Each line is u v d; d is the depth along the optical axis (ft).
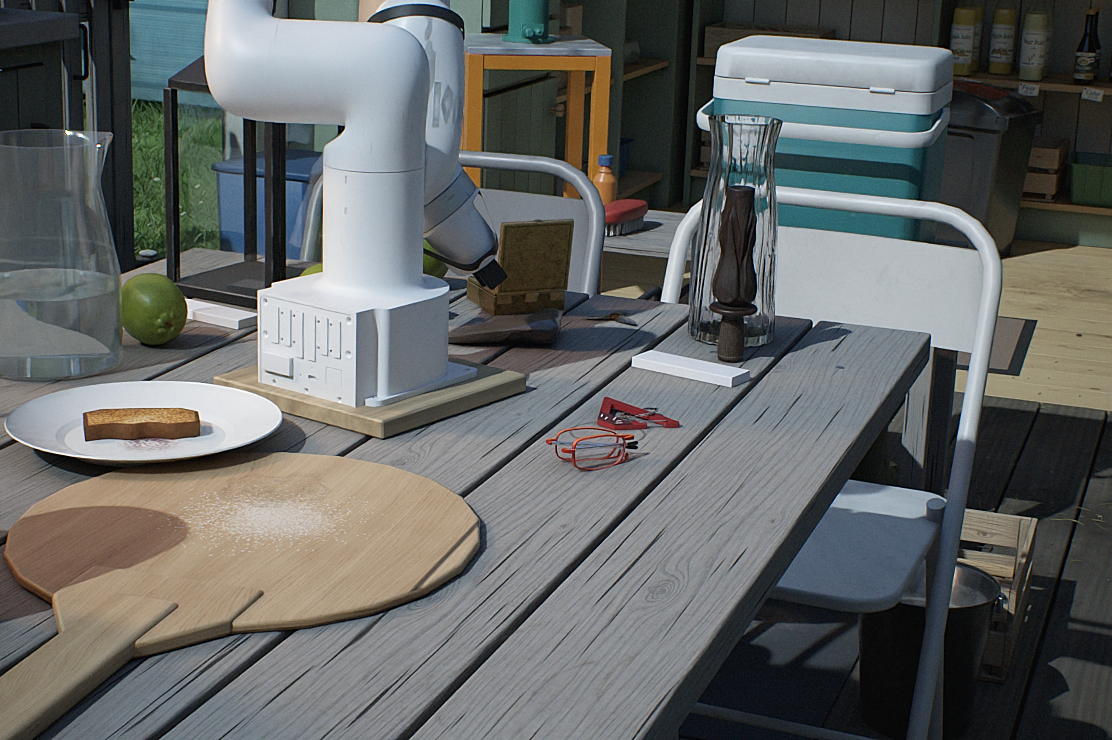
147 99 33.986
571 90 15.601
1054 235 20.106
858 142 10.206
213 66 4.887
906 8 20.974
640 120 21.070
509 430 4.919
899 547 6.896
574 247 8.128
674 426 4.991
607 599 3.853
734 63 10.527
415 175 4.973
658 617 3.773
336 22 4.921
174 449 4.601
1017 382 14.780
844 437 4.966
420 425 4.913
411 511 4.231
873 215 10.483
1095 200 19.858
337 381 4.911
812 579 6.565
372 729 3.259
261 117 4.942
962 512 7.112
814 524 4.550
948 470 12.626
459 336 5.696
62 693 3.252
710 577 3.988
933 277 7.442
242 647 3.564
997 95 18.966
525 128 16.626
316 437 4.804
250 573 3.847
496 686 3.441
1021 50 19.793
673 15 20.662
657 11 20.710
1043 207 19.977
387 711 3.328
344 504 4.259
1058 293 17.831
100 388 4.932
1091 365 15.354
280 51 4.846
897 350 5.846
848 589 6.488
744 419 5.089
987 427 13.601
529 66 14.570
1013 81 19.779
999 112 18.519
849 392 5.377
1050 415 13.947
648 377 5.451
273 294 4.982
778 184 10.616
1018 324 16.527
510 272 6.038
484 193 8.226
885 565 6.718
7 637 3.569
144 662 3.485
